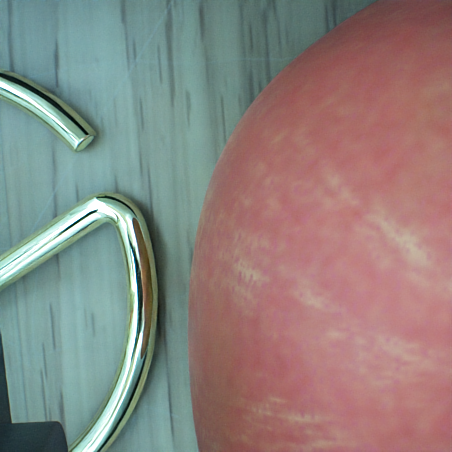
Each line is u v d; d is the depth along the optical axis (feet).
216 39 0.523
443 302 0.269
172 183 0.533
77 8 0.537
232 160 0.334
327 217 0.290
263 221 0.307
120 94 0.535
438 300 0.270
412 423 0.271
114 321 0.545
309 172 0.299
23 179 0.550
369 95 0.298
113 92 0.536
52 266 0.550
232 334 0.313
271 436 0.296
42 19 0.542
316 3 0.511
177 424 0.542
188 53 0.526
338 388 0.281
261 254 0.304
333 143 0.297
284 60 0.516
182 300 0.537
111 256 0.543
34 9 0.542
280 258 0.298
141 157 0.536
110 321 0.546
